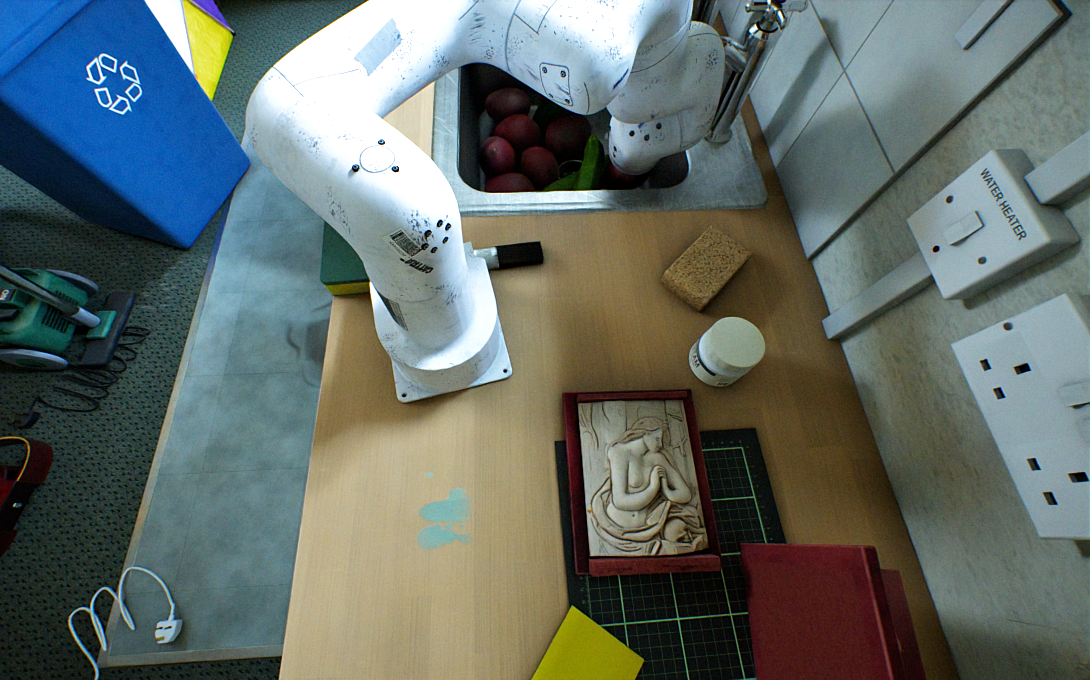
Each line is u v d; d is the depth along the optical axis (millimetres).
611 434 466
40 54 1067
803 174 590
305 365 1457
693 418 487
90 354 1421
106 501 1283
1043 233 313
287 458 1339
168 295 1552
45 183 1422
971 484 394
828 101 539
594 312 552
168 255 1616
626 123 550
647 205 615
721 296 565
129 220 1504
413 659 406
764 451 488
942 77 398
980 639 391
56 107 1124
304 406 1403
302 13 2181
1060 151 308
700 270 548
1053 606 336
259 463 1332
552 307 553
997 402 335
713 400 510
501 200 615
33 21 1038
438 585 430
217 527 1260
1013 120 350
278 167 302
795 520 461
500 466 476
